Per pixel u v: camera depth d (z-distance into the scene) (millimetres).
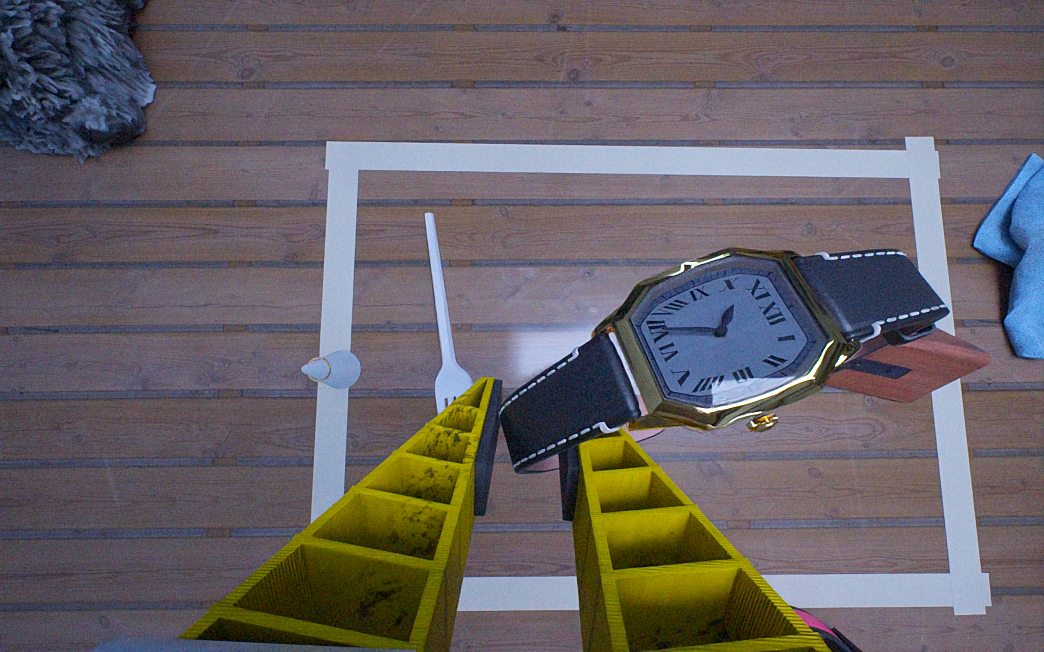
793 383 53
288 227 388
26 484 364
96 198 388
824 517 369
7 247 383
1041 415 380
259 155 394
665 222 392
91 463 366
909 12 415
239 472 367
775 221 394
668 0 413
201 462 367
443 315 370
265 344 377
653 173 397
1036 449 377
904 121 405
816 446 375
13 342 375
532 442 72
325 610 52
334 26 407
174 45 403
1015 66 411
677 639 53
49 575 357
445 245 388
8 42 298
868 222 395
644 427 58
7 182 388
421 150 396
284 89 400
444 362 364
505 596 360
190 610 356
